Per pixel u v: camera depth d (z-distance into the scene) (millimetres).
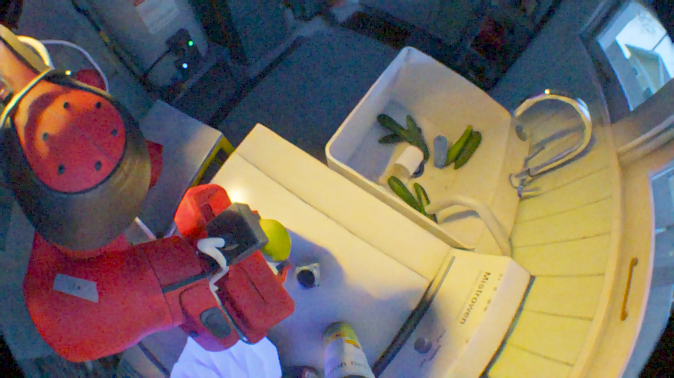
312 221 428
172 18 788
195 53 1085
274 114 1584
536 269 341
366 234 447
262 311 211
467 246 498
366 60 1785
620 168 187
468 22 1572
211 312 156
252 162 487
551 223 363
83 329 58
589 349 95
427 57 700
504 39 1070
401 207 547
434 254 435
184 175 557
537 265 344
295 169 485
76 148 56
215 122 1555
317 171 485
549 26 612
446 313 328
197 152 579
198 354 225
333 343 278
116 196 78
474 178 714
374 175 878
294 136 1531
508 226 514
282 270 289
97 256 104
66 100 53
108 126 75
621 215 156
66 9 304
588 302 156
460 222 645
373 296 386
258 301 219
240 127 1546
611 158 212
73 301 61
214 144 591
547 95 287
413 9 1828
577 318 162
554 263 294
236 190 442
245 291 214
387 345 354
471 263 359
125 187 84
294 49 1805
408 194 811
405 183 871
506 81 1083
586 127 248
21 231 286
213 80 1693
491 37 1057
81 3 398
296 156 494
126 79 1082
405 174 849
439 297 371
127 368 285
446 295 359
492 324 254
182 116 617
